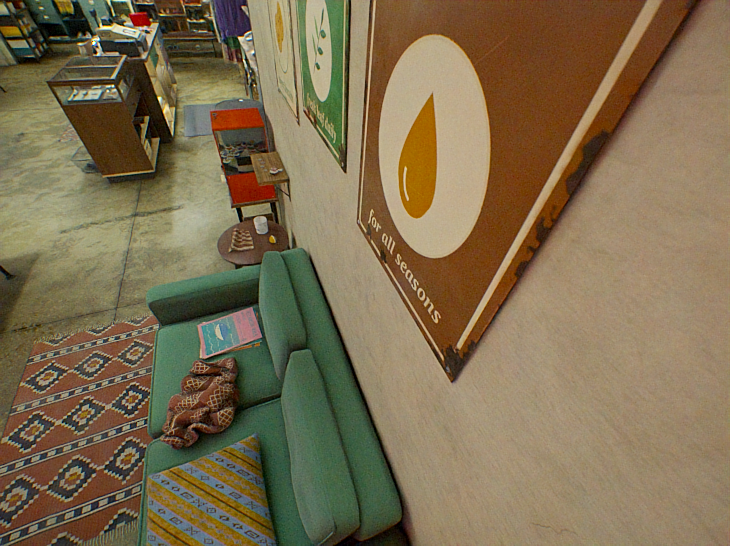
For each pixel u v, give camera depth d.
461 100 0.314
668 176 0.177
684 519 0.209
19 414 1.661
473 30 0.280
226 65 6.656
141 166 3.239
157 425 1.280
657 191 0.183
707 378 0.181
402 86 0.411
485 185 0.308
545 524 0.343
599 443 0.257
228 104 3.026
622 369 0.226
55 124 4.185
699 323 0.179
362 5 0.475
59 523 1.364
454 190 0.356
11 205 2.915
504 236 0.300
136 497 1.442
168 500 1.016
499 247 0.309
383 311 0.702
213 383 1.342
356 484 0.890
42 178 3.259
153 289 1.550
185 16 7.659
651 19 0.166
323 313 1.304
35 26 6.857
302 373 1.067
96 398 1.739
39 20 6.795
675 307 0.188
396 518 0.853
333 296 1.243
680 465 0.204
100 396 1.747
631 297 0.209
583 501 0.286
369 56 0.481
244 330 1.580
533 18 0.226
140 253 2.562
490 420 0.399
